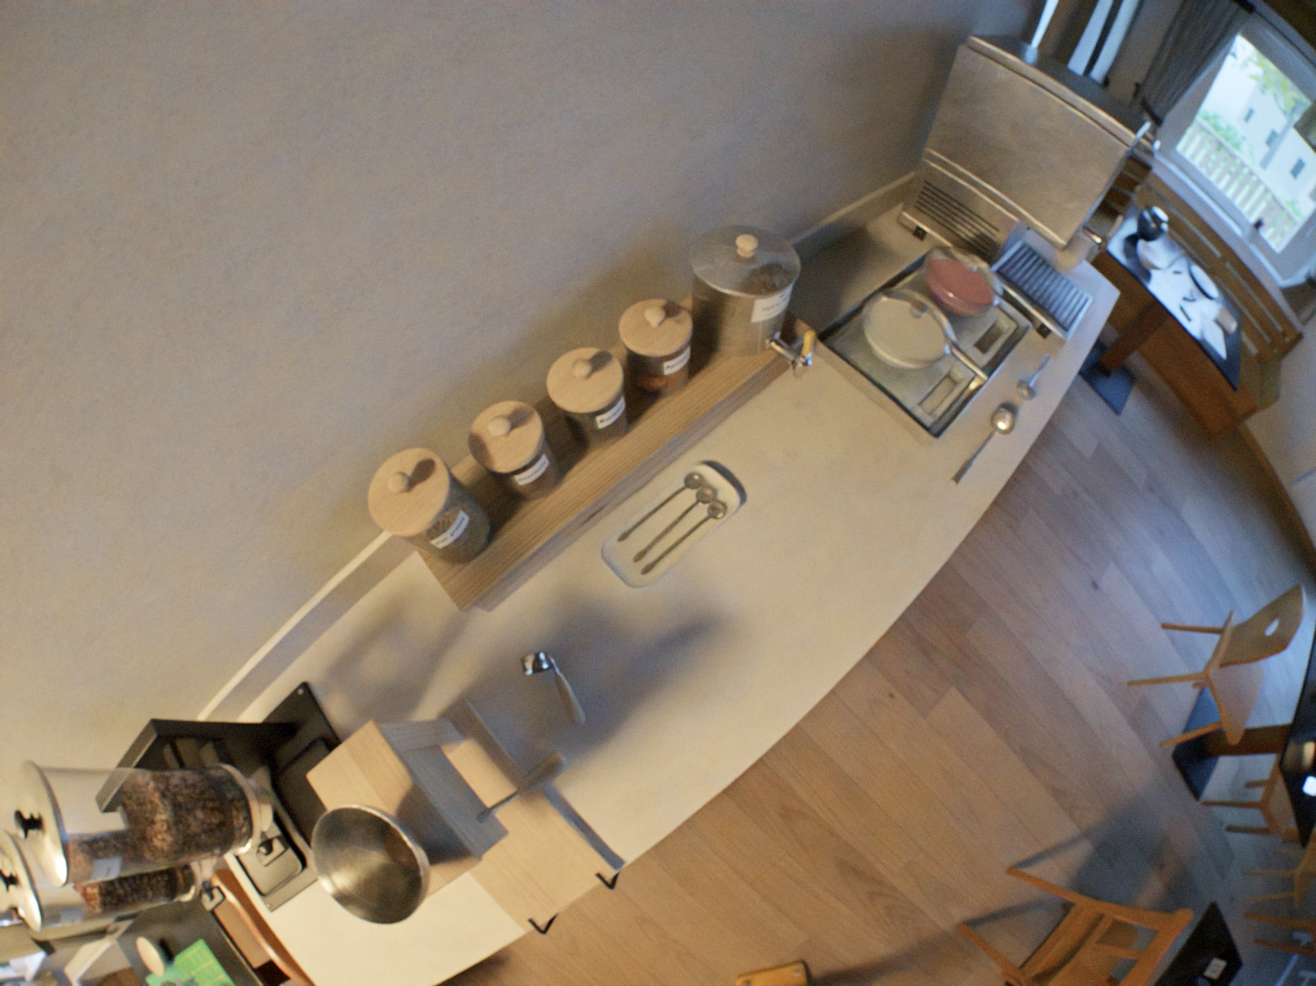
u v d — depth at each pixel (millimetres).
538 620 779
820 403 882
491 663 759
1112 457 1777
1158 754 1326
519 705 736
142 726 535
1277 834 708
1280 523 1580
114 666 431
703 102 503
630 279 716
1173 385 1860
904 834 1375
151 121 153
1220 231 1245
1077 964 678
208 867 465
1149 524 1662
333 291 403
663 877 1381
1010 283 934
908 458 840
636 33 366
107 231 184
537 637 770
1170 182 1346
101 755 468
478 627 778
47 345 190
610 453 727
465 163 394
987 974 1121
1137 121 456
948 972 1154
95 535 328
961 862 1314
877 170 907
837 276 986
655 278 754
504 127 386
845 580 777
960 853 1326
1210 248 1353
